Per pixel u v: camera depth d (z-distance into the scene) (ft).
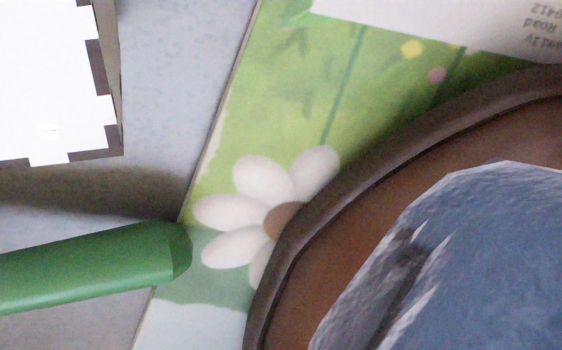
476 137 1.139
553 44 1.163
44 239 1.286
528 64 1.175
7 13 0.933
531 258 0.215
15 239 1.282
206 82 1.175
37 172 1.228
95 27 0.949
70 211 1.264
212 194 1.247
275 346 1.300
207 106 1.193
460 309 0.218
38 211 1.261
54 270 1.205
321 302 1.229
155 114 1.194
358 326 0.229
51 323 1.365
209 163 1.221
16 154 1.030
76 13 0.939
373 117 1.201
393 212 1.173
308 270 1.243
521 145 1.116
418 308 0.223
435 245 0.229
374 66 1.162
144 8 1.118
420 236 0.232
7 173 1.226
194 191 1.243
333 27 1.131
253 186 1.245
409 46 1.151
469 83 1.184
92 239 1.224
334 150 1.223
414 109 1.199
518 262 0.216
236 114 1.185
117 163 1.229
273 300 1.300
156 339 1.375
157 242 1.226
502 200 0.227
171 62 1.157
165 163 1.234
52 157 1.035
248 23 1.137
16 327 1.365
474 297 0.217
